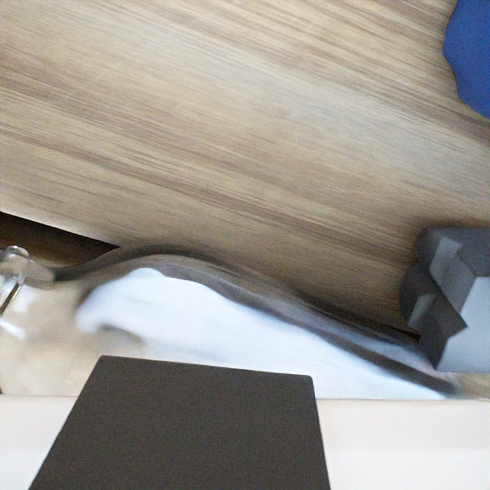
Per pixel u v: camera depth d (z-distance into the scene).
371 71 0.088
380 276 0.106
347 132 0.093
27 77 0.085
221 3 0.082
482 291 0.080
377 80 0.089
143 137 0.091
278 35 0.085
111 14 0.082
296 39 0.085
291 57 0.087
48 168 0.092
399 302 0.100
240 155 0.093
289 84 0.088
